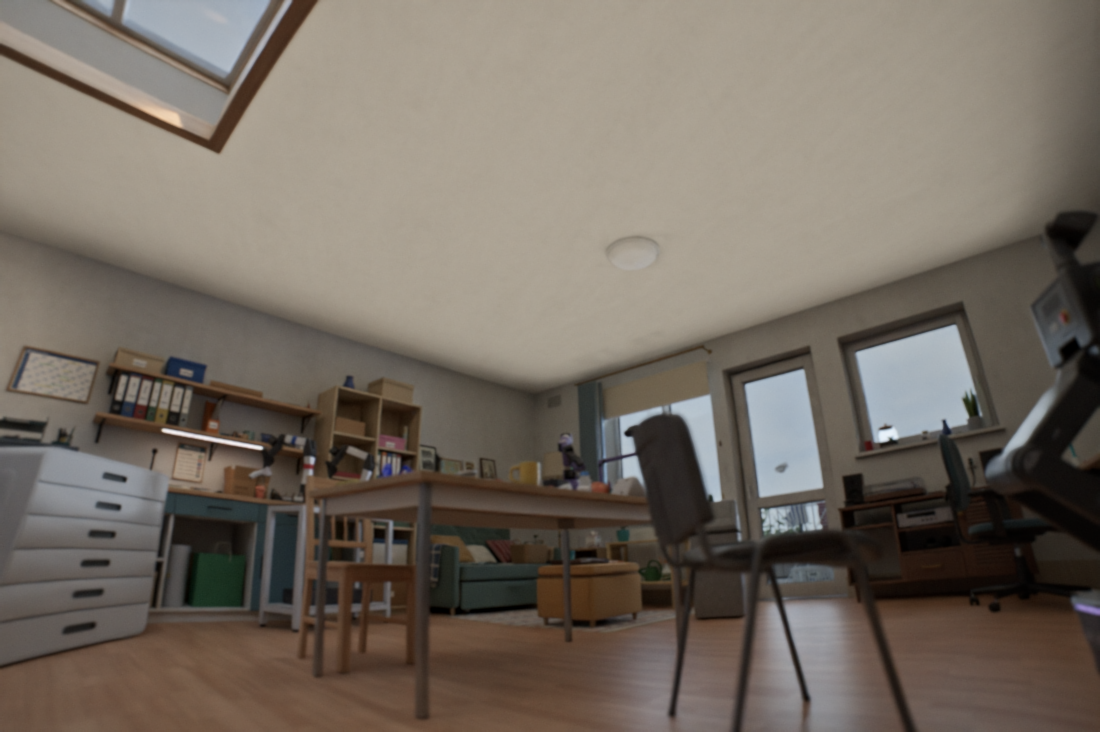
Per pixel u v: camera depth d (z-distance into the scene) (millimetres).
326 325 4819
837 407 4357
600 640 2870
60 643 1969
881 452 3965
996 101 2398
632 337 5299
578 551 5344
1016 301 3567
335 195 3098
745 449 4973
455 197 3195
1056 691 1236
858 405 4422
